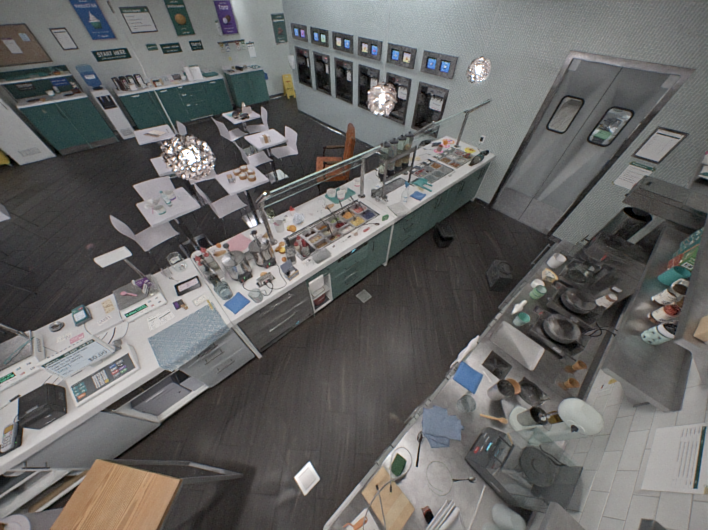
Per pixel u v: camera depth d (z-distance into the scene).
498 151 3.822
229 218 4.132
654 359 1.141
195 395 2.307
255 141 4.294
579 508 1.041
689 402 0.976
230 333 2.080
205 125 6.562
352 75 5.121
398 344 2.777
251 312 2.074
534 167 3.632
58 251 3.595
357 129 5.830
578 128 3.074
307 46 5.659
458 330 2.898
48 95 5.062
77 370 1.556
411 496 1.312
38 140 5.076
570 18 2.639
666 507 0.786
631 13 2.353
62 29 4.780
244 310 2.034
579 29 2.632
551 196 3.660
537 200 3.824
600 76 2.731
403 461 1.381
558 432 1.296
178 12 5.635
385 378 2.542
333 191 3.073
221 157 5.463
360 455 2.134
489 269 3.351
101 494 1.236
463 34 3.397
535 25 2.854
